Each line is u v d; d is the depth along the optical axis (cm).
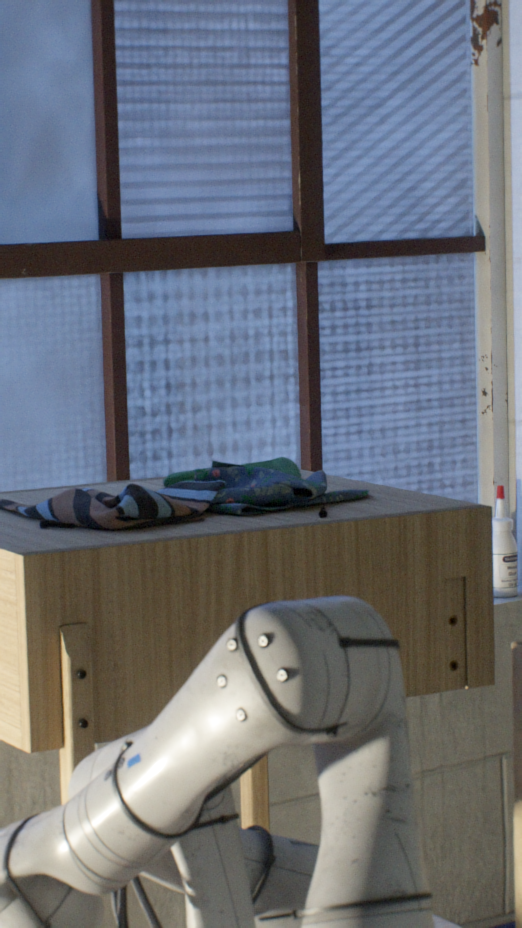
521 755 168.5
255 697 154.4
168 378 313.0
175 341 313.2
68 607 217.1
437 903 334.9
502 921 342.7
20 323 298.9
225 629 224.9
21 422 300.1
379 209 332.2
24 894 172.3
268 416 323.3
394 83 332.1
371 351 333.1
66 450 304.4
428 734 331.5
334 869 156.4
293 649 152.8
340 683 153.9
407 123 334.0
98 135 302.9
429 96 336.1
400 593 233.6
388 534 232.4
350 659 154.8
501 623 338.3
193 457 316.3
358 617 157.7
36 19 297.1
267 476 242.6
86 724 216.9
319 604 157.3
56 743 217.7
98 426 307.0
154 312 310.9
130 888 303.3
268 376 322.8
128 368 309.0
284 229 322.5
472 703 336.1
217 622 224.4
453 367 342.5
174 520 231.0
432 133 336.9
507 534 341.9
